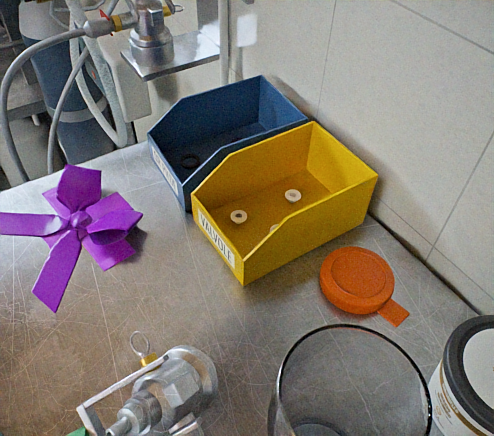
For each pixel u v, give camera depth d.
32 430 0.361
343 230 0.498
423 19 0.373
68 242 0.485
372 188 0.471
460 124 0.382
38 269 0.463
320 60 0.504
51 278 0.456
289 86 0.575
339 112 0.511
